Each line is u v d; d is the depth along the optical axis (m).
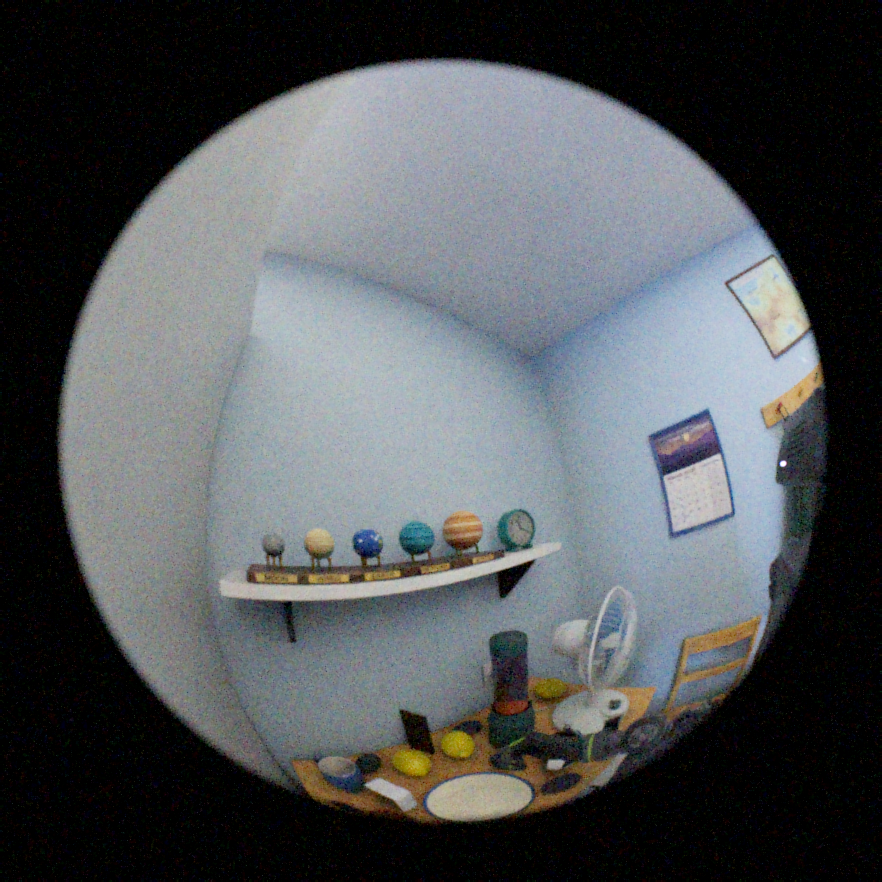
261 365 0.493
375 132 0.279
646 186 0.329
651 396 0.814
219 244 0.141
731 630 0.247
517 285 0.904
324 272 0.701
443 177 0.463
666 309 0.723
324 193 0.445
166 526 0.153
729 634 0.245
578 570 0.966
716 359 0.548
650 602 0.644
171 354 0.140
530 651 0.649
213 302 0.203
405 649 0.455
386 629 0.456
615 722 0.156
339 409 0.591
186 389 0.200
